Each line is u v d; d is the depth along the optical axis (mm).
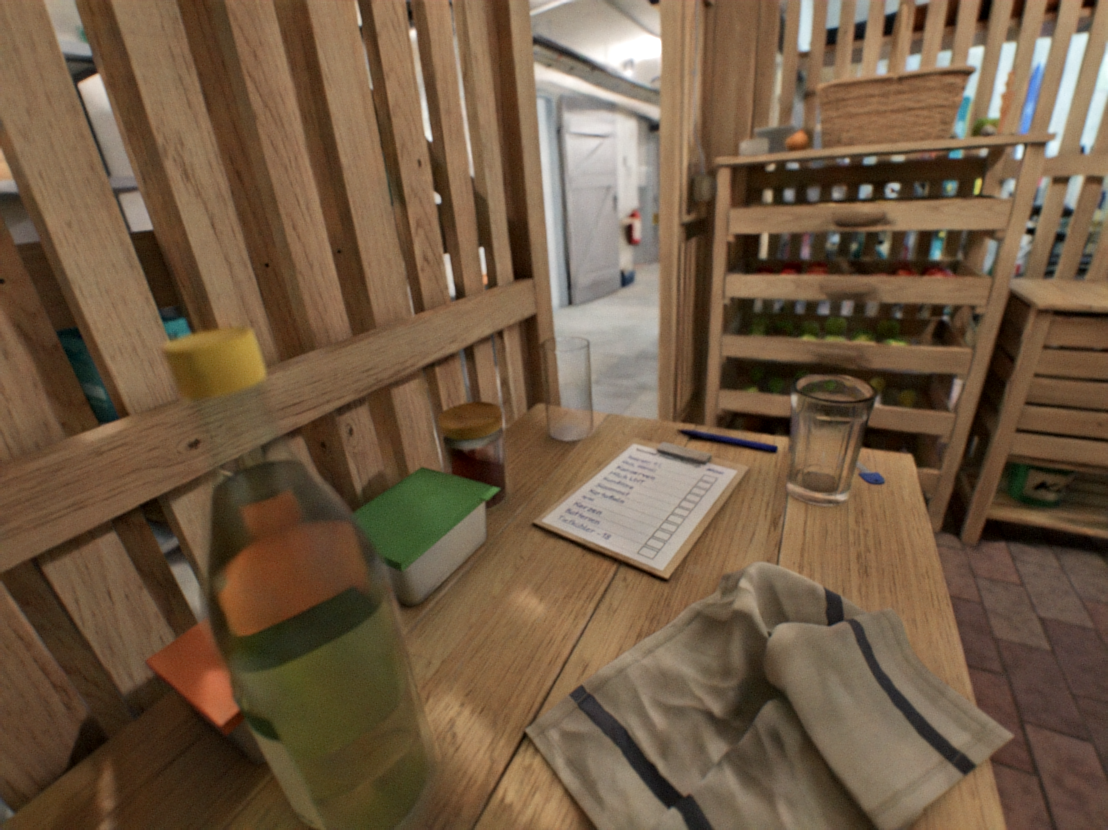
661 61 1401
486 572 490
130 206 1862
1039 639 1244
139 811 305
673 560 479
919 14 1521
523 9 714
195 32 478
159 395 393
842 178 1695
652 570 469
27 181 309
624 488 600
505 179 792
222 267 423
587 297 5412
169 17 363
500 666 389
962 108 4039
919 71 1270
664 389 1804
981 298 1344
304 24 468
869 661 347
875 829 262
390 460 772
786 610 408
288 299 603
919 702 332
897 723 318
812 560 471
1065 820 888
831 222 1438
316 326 513
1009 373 1470
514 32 702
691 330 2099
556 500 596
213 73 497
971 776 290
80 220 335
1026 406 1379
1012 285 1460
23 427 322
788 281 1553
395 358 582
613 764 309
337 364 511
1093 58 1349
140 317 374
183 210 391
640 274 6929
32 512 312
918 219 1341
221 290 425
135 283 369
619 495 587
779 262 1872
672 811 281
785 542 497
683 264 1845
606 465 653
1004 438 1427
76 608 359
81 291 341
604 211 5319
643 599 443
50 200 320
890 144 1300
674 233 1560
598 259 5441
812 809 279
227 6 397
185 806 307
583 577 474
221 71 502
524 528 550
